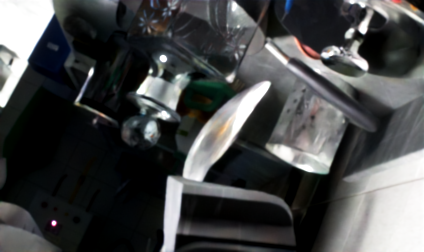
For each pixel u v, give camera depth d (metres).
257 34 0.865
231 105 0.369
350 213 1.042
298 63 0.817
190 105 1.269
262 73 1.075
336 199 1.185
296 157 1.010
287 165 1.716
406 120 0.876
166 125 2.364
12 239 0.133
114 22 1.244
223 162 2.333
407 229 0.764
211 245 0.148
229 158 2.268
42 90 4.148
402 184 0.856
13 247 0.130
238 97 0.374
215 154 0.351
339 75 0.931
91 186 4.208
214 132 0.361
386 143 0.921
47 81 4.314
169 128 2.363
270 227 0.157
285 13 0.380
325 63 0.371
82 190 4.199
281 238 0.152
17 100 4.275
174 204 0.187
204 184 0.176
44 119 4.189
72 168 4.222
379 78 0.876
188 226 0.153
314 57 0.775
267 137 1.584
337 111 0.931
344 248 0.984
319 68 0.940
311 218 1.314
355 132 1.278
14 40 6.308
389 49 0.363
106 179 4.224
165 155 2.988
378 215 0.895
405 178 0.855
